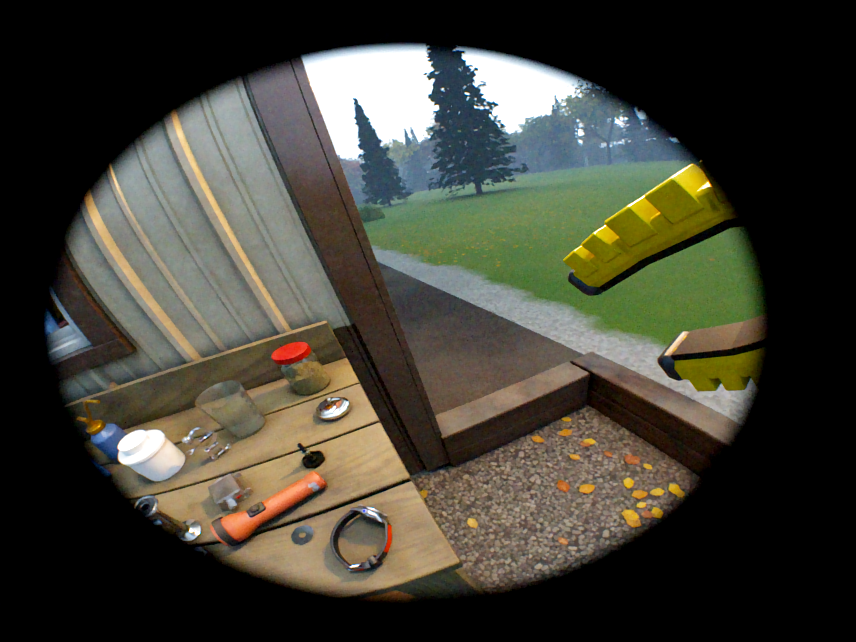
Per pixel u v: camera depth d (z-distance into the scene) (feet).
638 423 3.773
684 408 3.211
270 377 2.473
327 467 1.558
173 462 1.668
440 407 5.358
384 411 3.293
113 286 1.868
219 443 1.756
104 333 1.904
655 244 0.240
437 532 1.124
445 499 3.676
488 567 2.751
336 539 1.125
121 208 1.664
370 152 74.331
